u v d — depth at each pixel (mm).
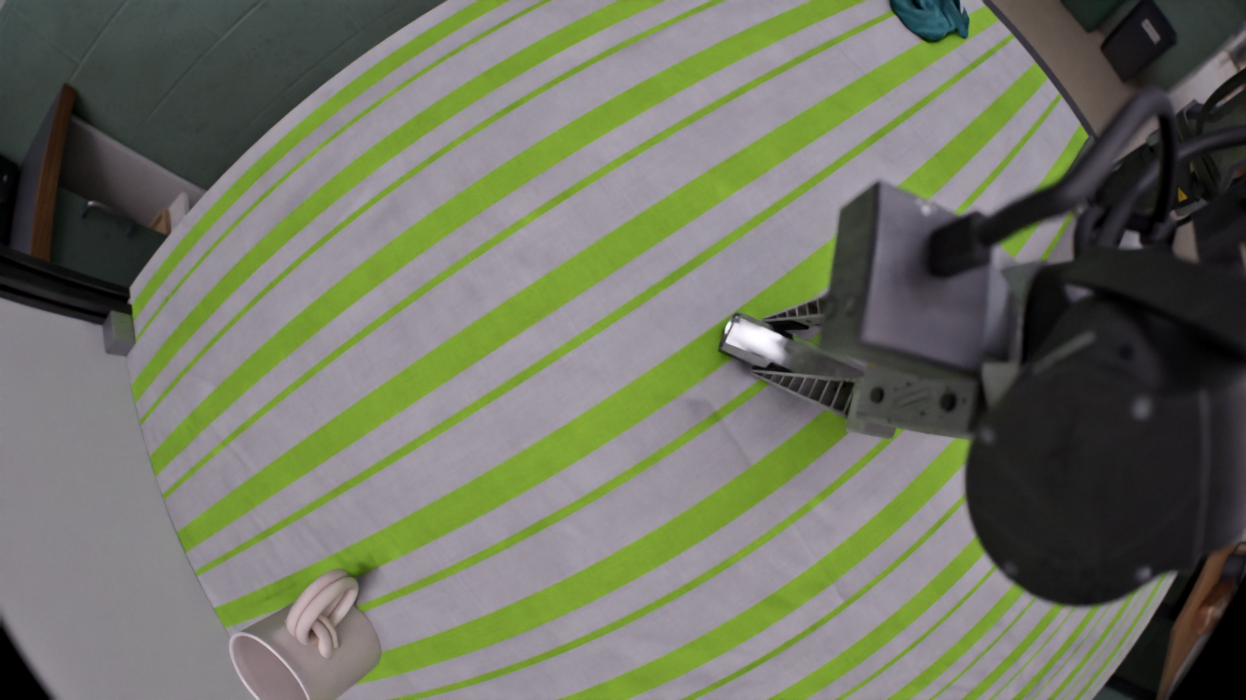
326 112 363
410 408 296
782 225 308
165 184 671
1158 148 174
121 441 266
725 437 279
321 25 718
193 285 336
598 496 275
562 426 287
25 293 177
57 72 290
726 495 270
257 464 291
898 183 309
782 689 227
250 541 275
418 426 293
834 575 248
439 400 296
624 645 248
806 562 253
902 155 314
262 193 350
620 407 288
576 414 289
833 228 305
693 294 301
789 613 244
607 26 358
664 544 265
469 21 372
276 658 198
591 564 264
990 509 65
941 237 89
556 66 351
